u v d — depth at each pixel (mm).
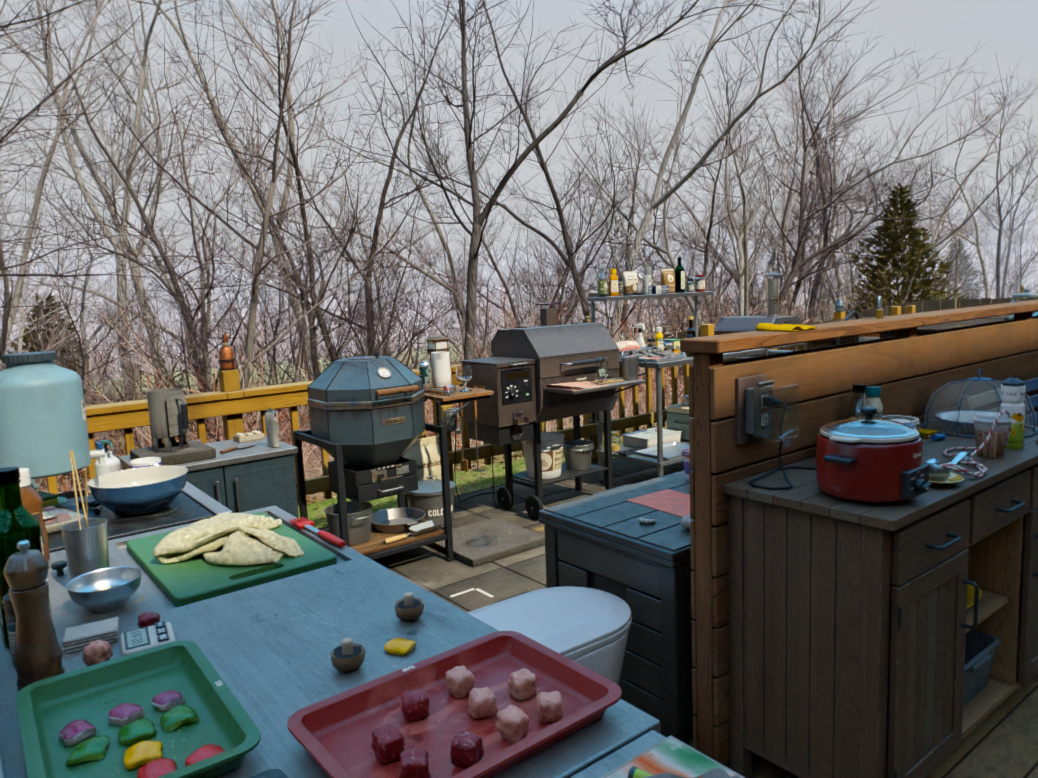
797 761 1945
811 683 1886
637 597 2326
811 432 2253
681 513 2510
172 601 1283
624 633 2111
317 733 853
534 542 4071
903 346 2574
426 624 1137
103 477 2043
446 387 4013
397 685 923
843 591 1788
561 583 2618
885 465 1720
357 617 1172
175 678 999
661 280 5595
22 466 1769
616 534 2351
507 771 781
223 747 839
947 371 2805
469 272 13390
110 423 3832
